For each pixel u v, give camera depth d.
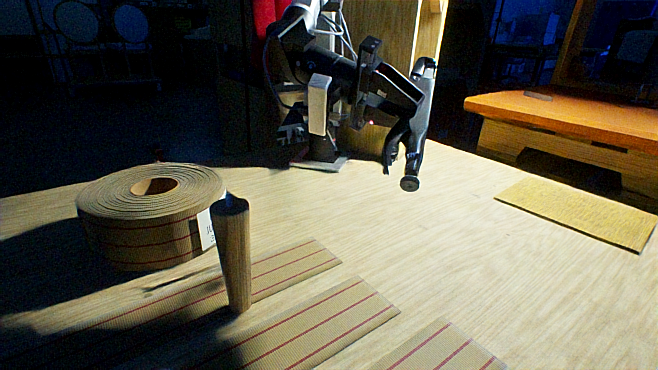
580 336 0.422
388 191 0.774
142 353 0.377
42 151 2.912
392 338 0.409
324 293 0.471
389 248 0.575
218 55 1.972
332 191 0.764
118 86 5.716
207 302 0.448
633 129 0.776
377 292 0.477
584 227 0.651
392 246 0.581
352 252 0.562
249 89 1.694
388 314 0.441
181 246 0.506
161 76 6.057
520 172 0.908
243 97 1.778
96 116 3.977
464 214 0.691
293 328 0.415
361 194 0.756
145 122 3.826
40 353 0.372
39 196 0.694
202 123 3.873
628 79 3.781
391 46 0.847
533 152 1.093
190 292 0.463
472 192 0.786
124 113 4.146
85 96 4.926
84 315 0.424
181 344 0.391
